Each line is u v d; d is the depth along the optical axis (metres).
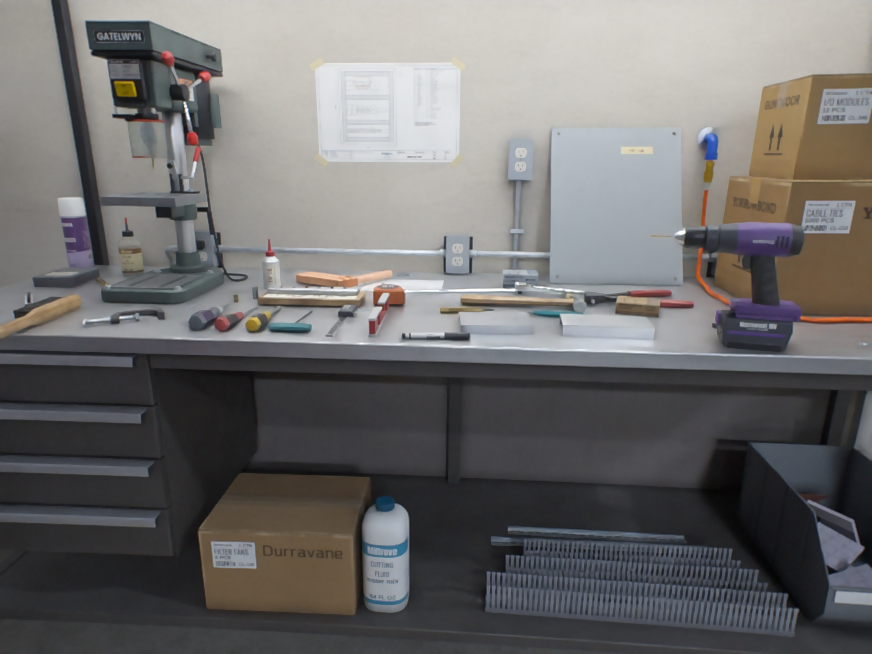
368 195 1.911
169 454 1.377
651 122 1.792
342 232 1.950
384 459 2.070
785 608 1.392
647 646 1.381
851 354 1.146
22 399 1.322
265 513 1.477
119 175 1.952
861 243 1.373
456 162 1.863
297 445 2.079
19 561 1.653
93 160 1.945
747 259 1.157
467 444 2.032
